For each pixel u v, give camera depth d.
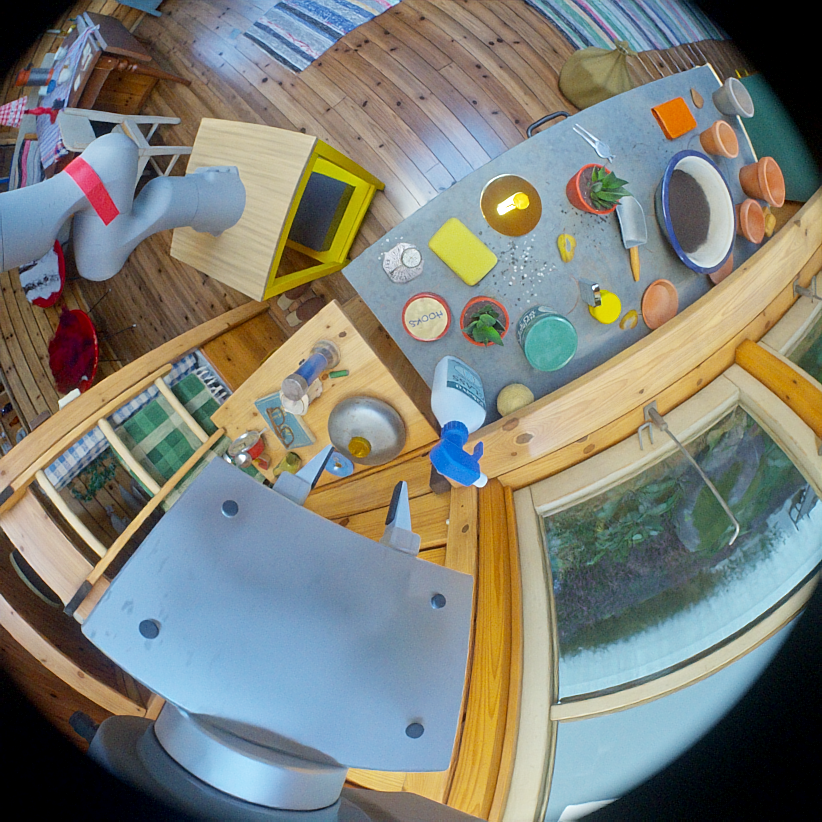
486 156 0.896
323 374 0.681
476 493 0.463
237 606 0.058
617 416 0.358
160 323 1.713
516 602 0.275
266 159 0.483
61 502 0.329
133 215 0.308
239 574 0.067
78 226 0.222
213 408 0.926
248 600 0.061
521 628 0.242
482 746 0.105
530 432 0.409
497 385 0.506
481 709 0.151
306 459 0.847
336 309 0.595
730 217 0.178
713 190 0.186
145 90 0.797
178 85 0.839
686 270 0.301
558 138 0.285
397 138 0.935
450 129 0.871
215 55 0.741
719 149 0.133
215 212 0.482
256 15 0.594
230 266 0.625
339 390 0.692
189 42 0.659
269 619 0.060
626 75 0.336
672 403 0.318
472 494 0.458
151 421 0.699
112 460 1.706
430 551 0.422
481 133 0.850
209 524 0.074
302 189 0.539
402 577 0.089
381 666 0.058
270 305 1.439
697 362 0.275
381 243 0.437
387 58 0.735
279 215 0.543
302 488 0.113
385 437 0.638
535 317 0.386
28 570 0.335
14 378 1.020
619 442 0.381
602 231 0.334
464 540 0.385
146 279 1.560
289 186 0.507
